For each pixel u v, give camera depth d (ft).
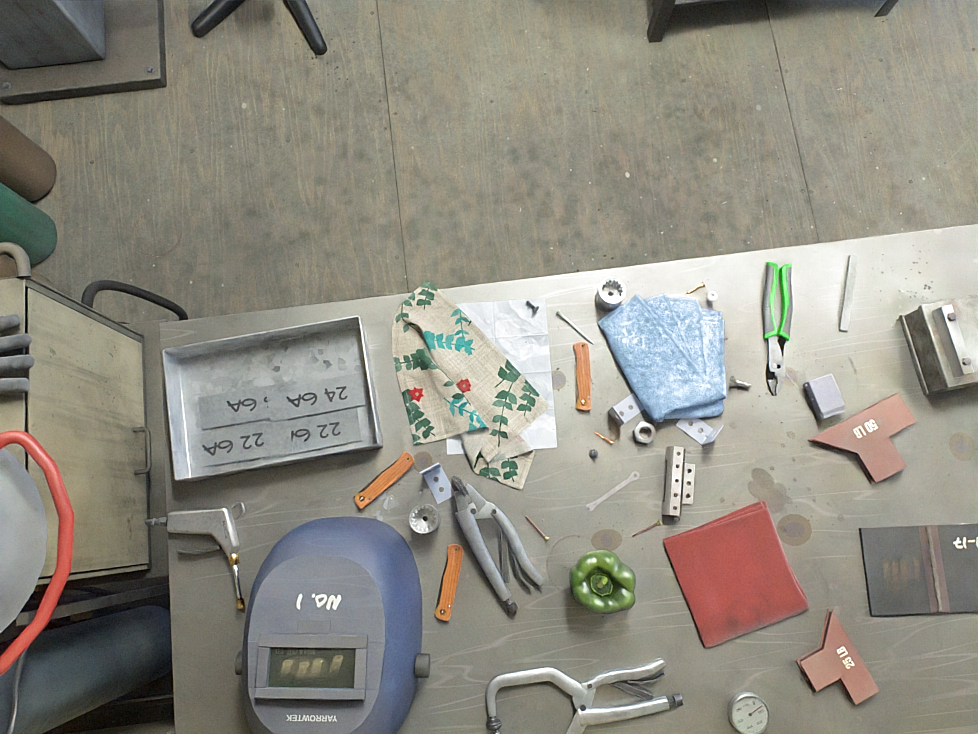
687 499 3.494
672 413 3.517
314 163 7.057
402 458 3.526
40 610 2.706
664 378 3.523
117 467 4.660
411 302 3.706
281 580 2.919
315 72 7.248
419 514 3.423
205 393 3.617
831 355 3.653
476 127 7.129
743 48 7.293
